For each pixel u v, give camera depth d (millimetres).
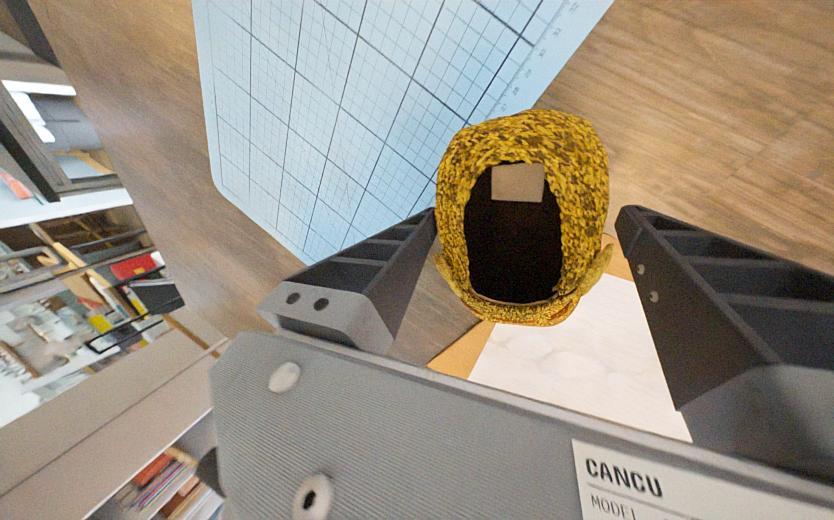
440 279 236
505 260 136
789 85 100
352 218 242
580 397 226
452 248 102
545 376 235
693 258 57
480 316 133
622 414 211
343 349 64
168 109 285
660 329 61
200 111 263
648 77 115
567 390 230
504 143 70
